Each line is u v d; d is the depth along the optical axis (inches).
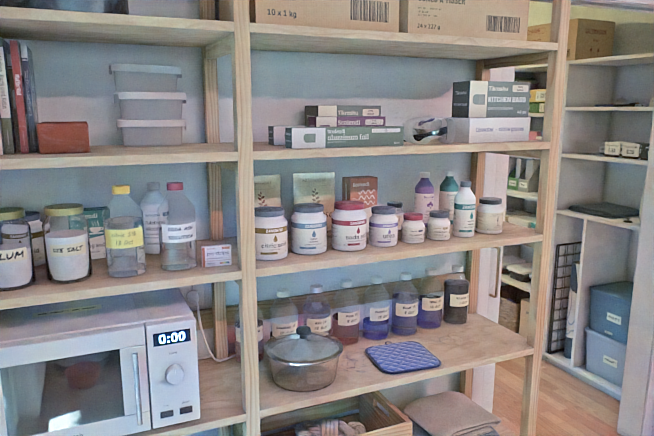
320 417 73.03
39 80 54.38
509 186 152.99
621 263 132.51
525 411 70.95
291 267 53.02
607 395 124.95
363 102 69.23
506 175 82.97
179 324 49.50
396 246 60.12
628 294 122.85
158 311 51.68
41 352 45.16
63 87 55.34
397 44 56.30
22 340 45.54
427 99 72.98
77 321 49.24
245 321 52.03
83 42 55.35
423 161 74.47
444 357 66.08
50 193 56.58
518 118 64.35
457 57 70.63
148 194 56.21
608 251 129.85
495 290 84.40
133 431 49.54
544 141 64.47
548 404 121.12
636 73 127.59
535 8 154.91
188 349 50.27
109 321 49.24
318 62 65.86
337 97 67.67
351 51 63.30
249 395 53.61
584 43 127.15
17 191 55.33
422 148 56.68
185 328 49.79
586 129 132.01
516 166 151.82
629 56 112.15
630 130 130.12
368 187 65.79
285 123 65.54
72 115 56.12
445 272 79.43
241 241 50.45
